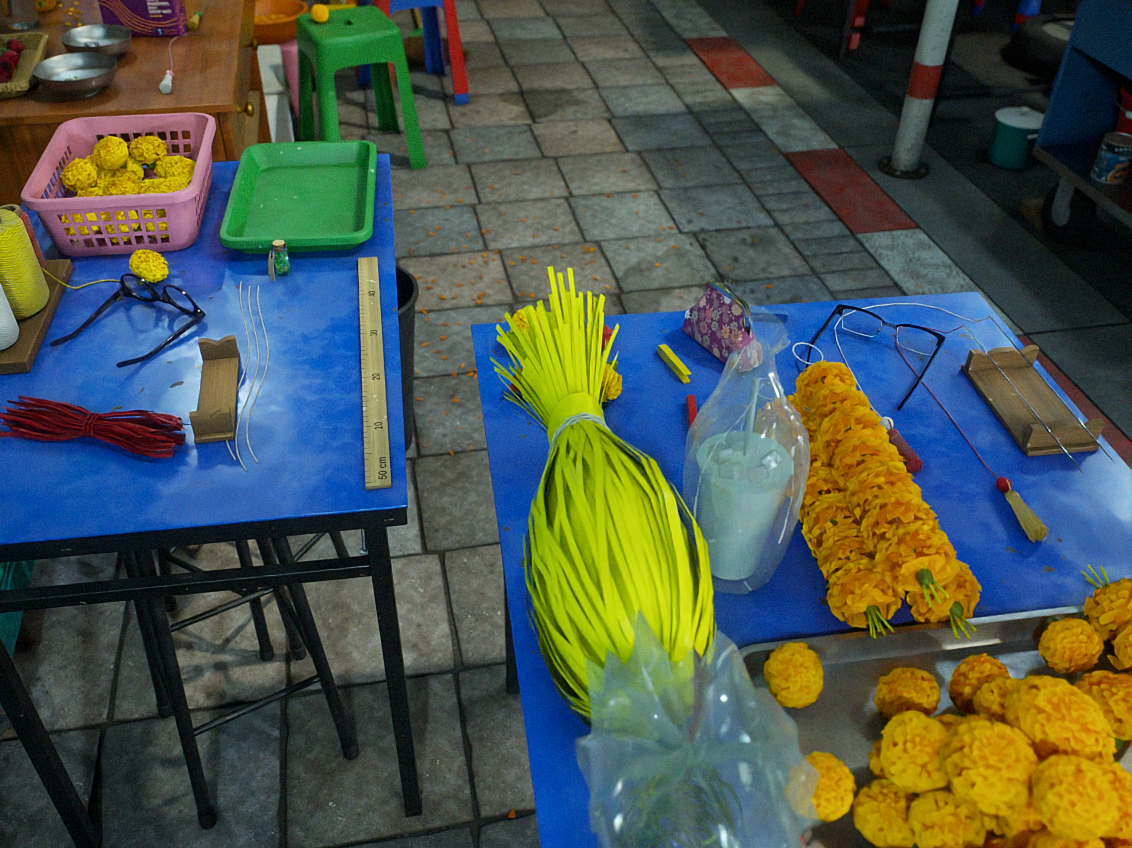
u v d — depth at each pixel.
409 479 2.264
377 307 1.404
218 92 1.983
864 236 3.149
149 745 1.736
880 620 0.975
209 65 2.095
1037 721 0.765
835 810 0.793
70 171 1.561
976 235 3.164
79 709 1.789
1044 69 4.192
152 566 1.330
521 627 0.981
